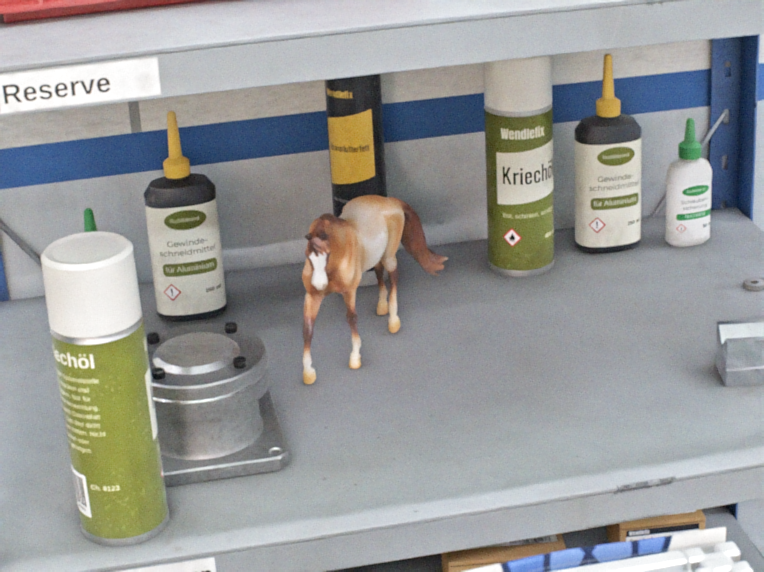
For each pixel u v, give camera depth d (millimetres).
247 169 1508
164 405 1154
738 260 1494
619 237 1521
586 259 1516
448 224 1574
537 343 1354
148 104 1464
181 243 1401
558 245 1551
